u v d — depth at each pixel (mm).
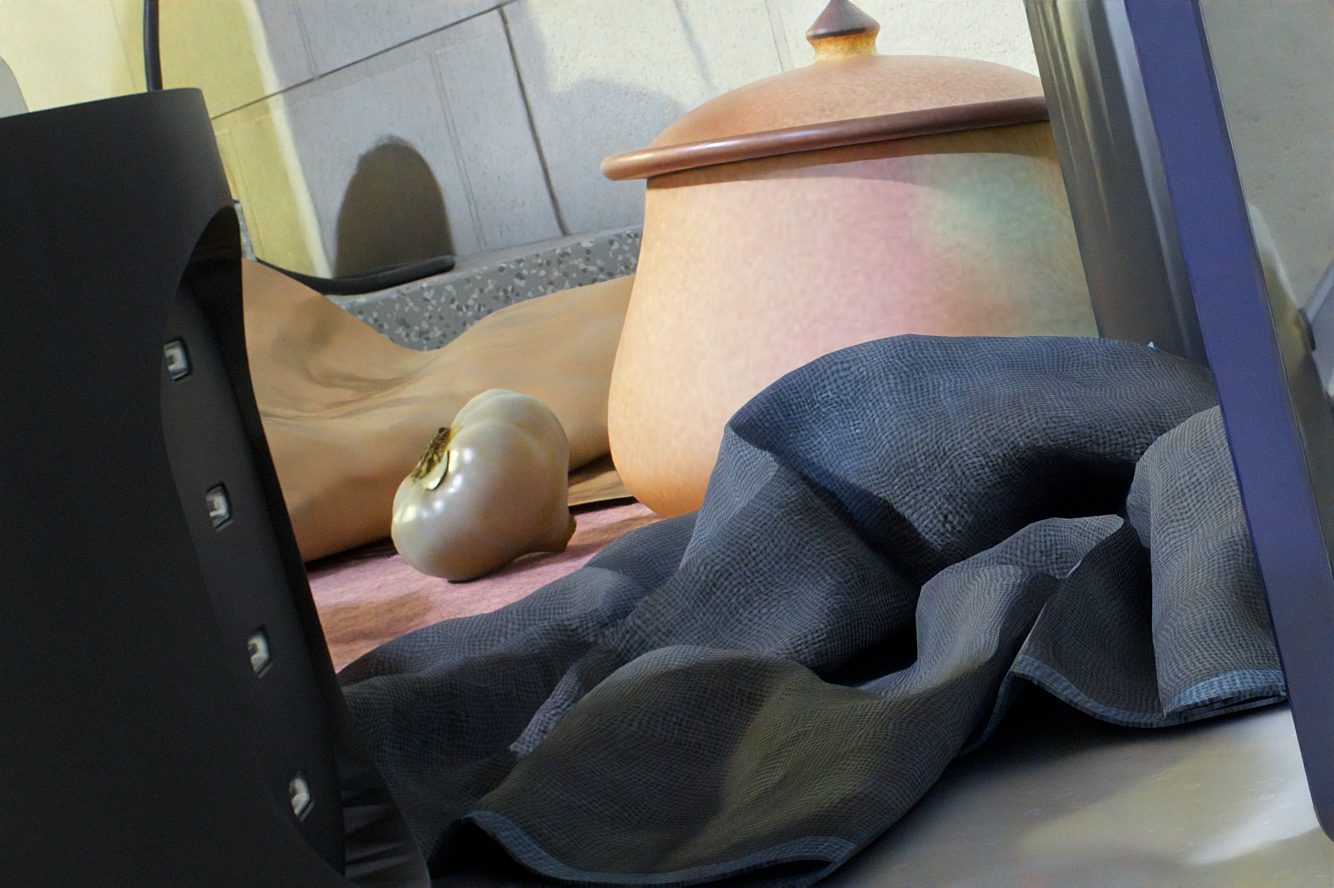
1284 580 330
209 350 294
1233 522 447
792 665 444
